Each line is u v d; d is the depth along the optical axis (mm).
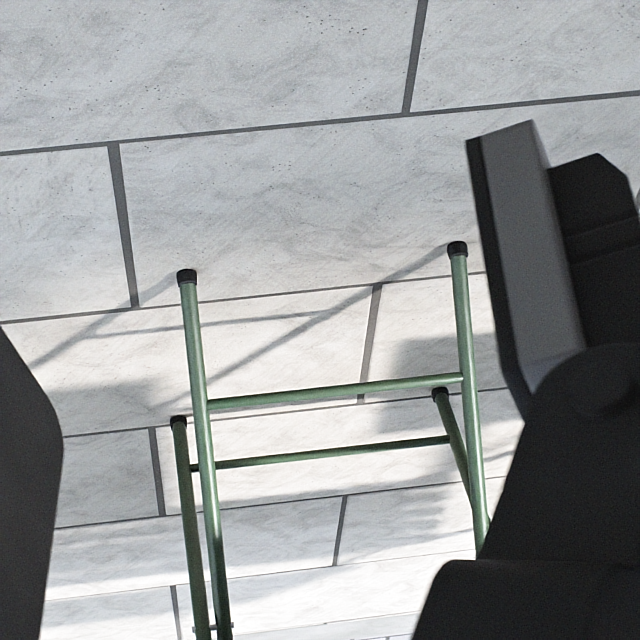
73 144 1820
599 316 149
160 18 1634
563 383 137
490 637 114
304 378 2474
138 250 2049
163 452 2660
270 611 3556
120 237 2019
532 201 157
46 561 178
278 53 1715
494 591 117
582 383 134
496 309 148
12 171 1851
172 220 1995
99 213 1960
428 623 117
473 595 117
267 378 2456
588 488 127
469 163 165
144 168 1881
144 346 2301
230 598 3433
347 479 2889
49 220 1958
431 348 2436
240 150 1874
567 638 112
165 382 2419
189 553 2282
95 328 2231
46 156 1833
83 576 3169
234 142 1858
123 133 1810
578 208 161
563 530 125
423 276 2221
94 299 2154
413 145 1916
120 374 2373
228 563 3220
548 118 1904
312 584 3421
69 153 1834
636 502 125
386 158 1934
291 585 3408
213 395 2485
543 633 113
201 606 2192
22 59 1664
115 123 1790
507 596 116
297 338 2345
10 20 1605
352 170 1948
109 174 1885
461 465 2418
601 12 1728
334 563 3319
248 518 3001
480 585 117
